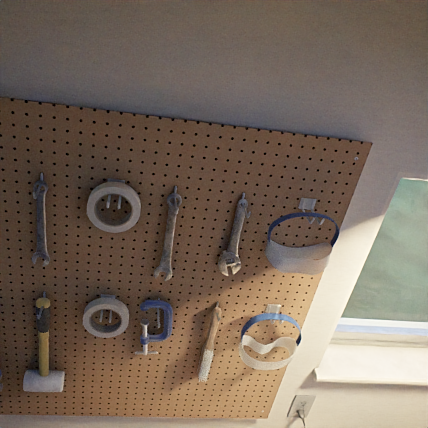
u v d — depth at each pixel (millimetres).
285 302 1288
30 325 1246
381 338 1610
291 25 913
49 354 1313
